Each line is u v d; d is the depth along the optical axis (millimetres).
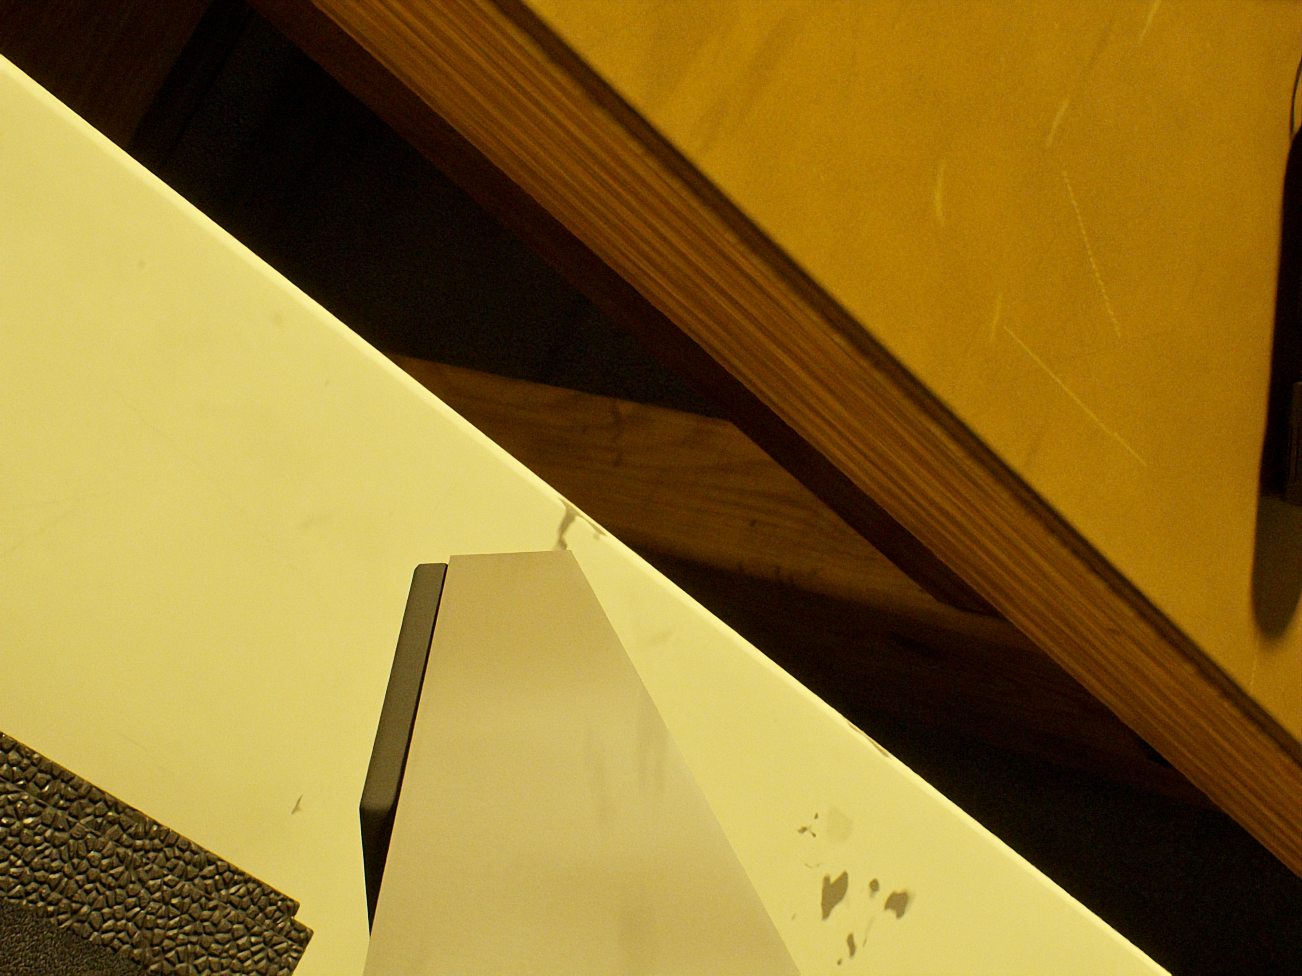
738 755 368
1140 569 419
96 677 301
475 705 132
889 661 672
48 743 298
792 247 360
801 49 356
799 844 378
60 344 292
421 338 1036
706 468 687
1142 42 400
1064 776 752
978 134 380
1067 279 397
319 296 1092
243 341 307
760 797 372
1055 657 470
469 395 761
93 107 1122
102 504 298
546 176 371
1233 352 426
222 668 311
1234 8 413
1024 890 412
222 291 304
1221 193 418
